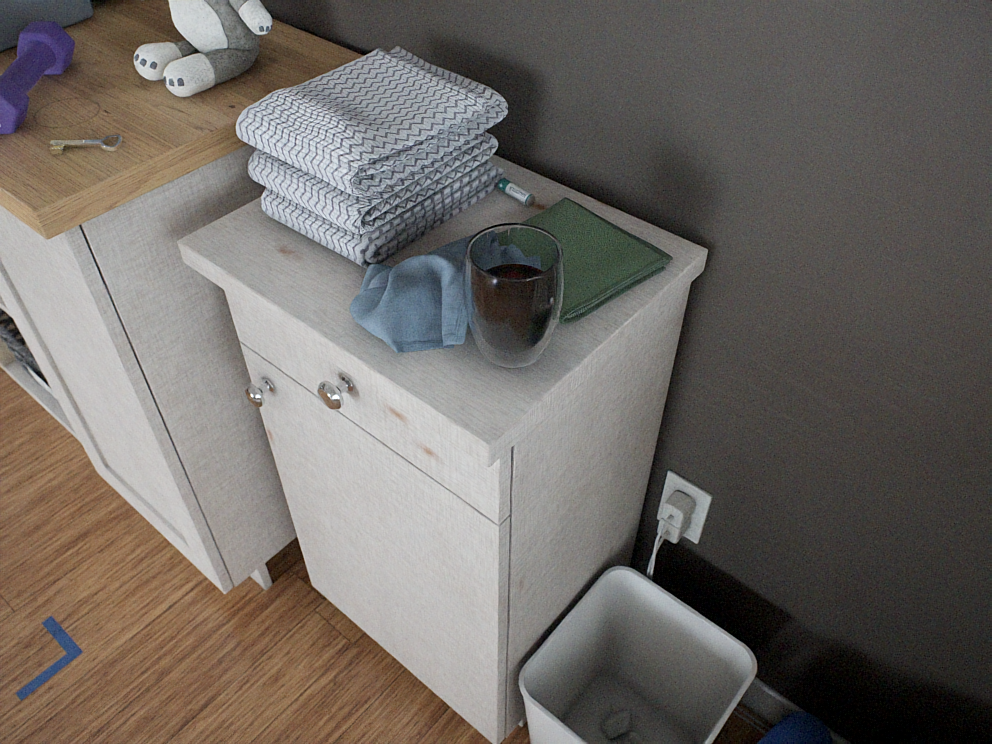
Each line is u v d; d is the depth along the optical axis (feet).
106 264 2.998
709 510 3.741
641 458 3.570
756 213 2.724
